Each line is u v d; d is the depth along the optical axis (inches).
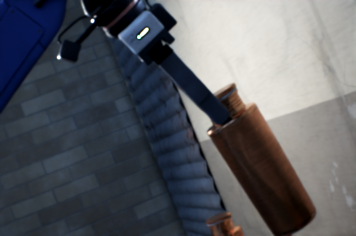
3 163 104.38
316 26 42.02
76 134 109.21
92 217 107.39
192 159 85.93
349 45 38.85
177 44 74.52
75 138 109.03
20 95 107.39
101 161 109.70
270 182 26.30
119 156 110.85
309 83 46.19
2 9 23.05
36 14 23.42
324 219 52.14
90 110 110.76
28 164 105.68
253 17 51.37
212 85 67.86
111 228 108.04
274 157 26.39
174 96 84.18
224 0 55.88
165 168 106.91
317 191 51.61
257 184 26.49
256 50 53.33
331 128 45.34
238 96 27.05
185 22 68.66
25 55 23.71
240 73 58.83
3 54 23.49
